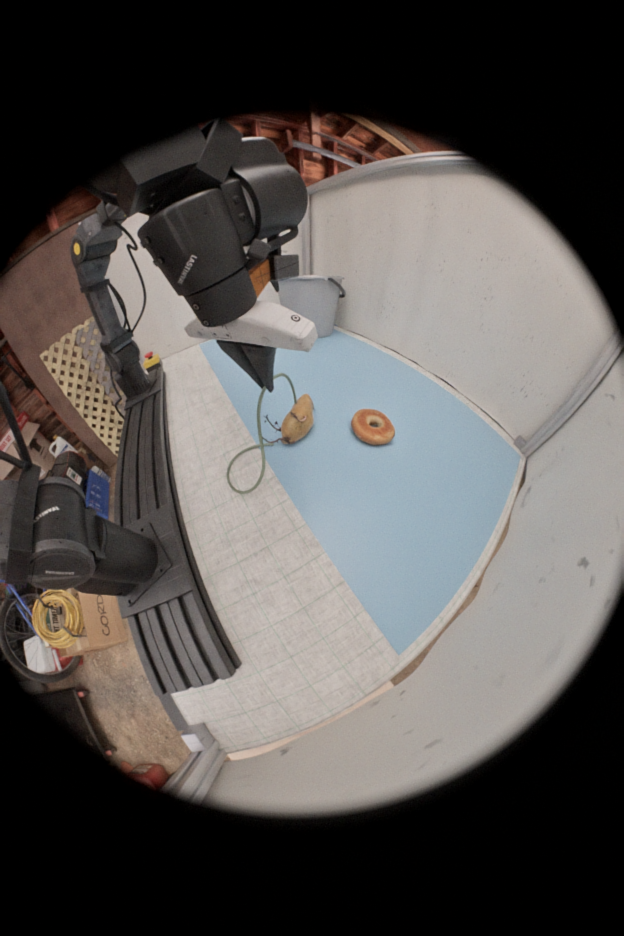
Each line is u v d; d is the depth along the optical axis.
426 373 0.505
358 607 0.188
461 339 0.365
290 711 0.112
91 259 0.110
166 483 0.257
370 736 0.061
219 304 0.092
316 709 0.113
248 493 0.286
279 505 0.273
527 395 0.259
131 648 0.586
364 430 0.314
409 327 0.491
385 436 0.308
